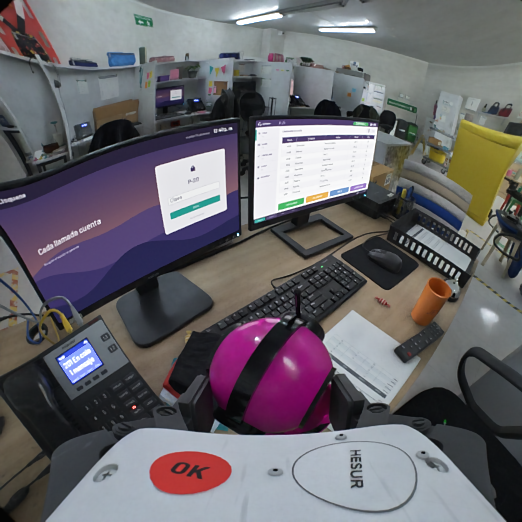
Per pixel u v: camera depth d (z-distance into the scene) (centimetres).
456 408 66.3
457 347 142.8
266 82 307.7
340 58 486.7
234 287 70.0
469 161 273.1
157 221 50.3
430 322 63.1
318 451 6.1
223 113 216.1
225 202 61.3
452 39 300.2
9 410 35.7
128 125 188.9
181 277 69.1
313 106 368.8
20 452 31.7
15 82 162.5
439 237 99.3
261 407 11.2
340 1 234.2
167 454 5.5
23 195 27.6
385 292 72.9
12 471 30.3
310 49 477.2
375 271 79.1
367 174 90.2
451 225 100.4
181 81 262.7
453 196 93.3
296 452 6.1
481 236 267.2
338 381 13.3
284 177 69.2
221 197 59.7
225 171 57.0
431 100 506.5
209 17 345.9
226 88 245.6
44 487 29.2
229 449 6.3
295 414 11.5
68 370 32.3
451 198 94.7
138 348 52.8
